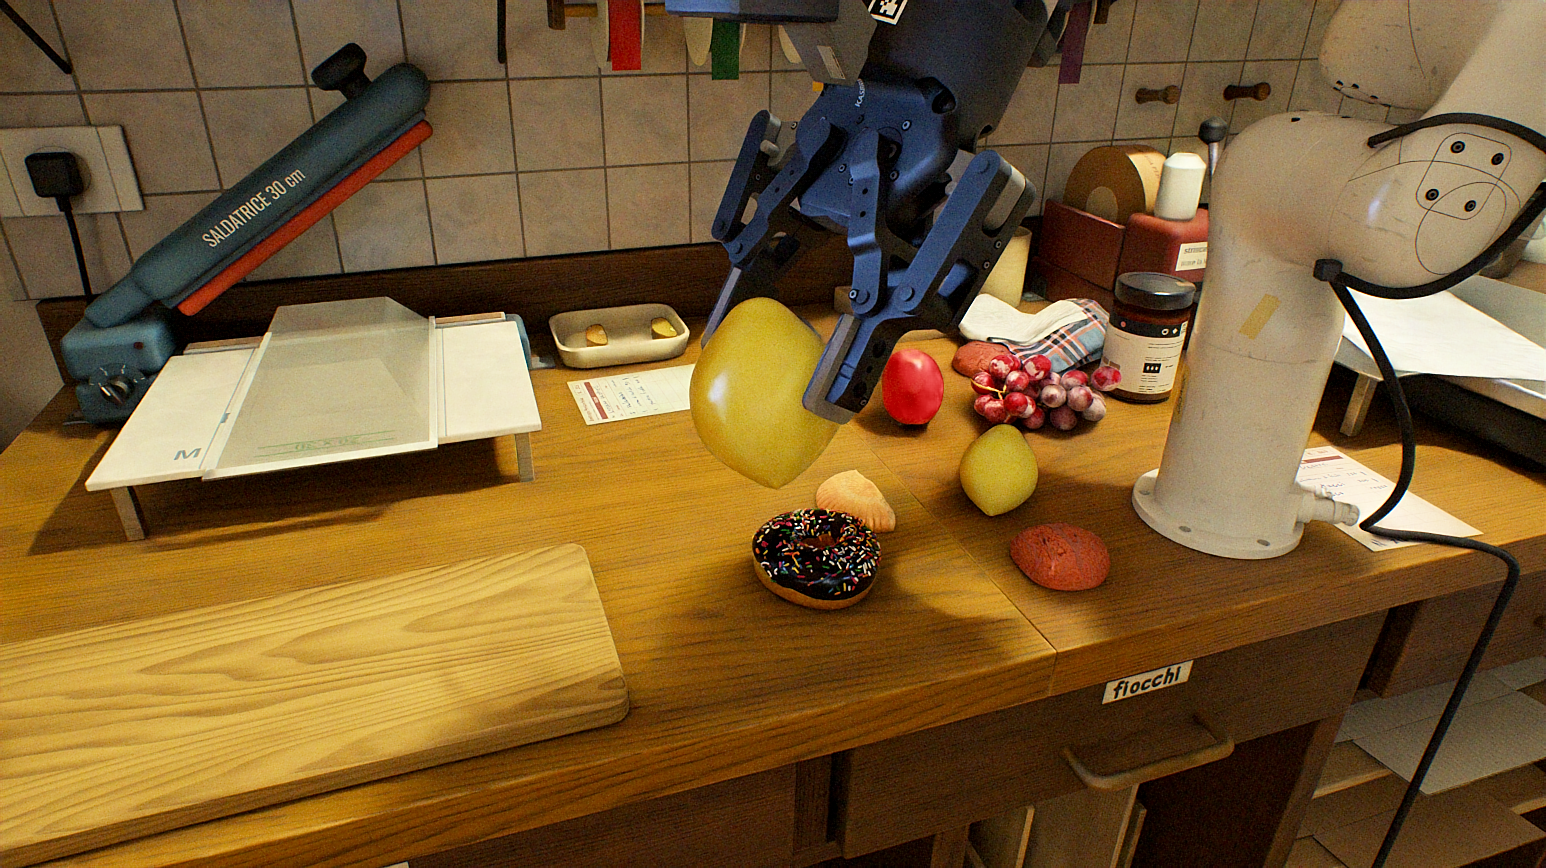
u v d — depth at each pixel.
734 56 0.843
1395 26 0.527
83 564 0.653
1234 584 0.639
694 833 0.556
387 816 0.463
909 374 0.821
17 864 0.429
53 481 0.759
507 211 1.013
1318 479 0.771
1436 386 0.846
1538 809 1.060
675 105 1.021
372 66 0.910
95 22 0.825
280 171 0.808
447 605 0.586
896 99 0.326
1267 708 0.703
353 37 0.894
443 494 0.744
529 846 0.517
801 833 0.620
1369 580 0.653
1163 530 0.692
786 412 0.325
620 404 0.898
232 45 0.865
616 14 0.791
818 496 0.730
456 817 0.478
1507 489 0.760
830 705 0.532
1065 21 0.921
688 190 1.068
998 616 0.607
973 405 0.903
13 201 0.857
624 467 0.787
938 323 0.305
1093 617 0.606
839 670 0.559
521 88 0.963
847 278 1.172
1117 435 0.846
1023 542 0.655
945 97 0.311
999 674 0.567
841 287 1.147
